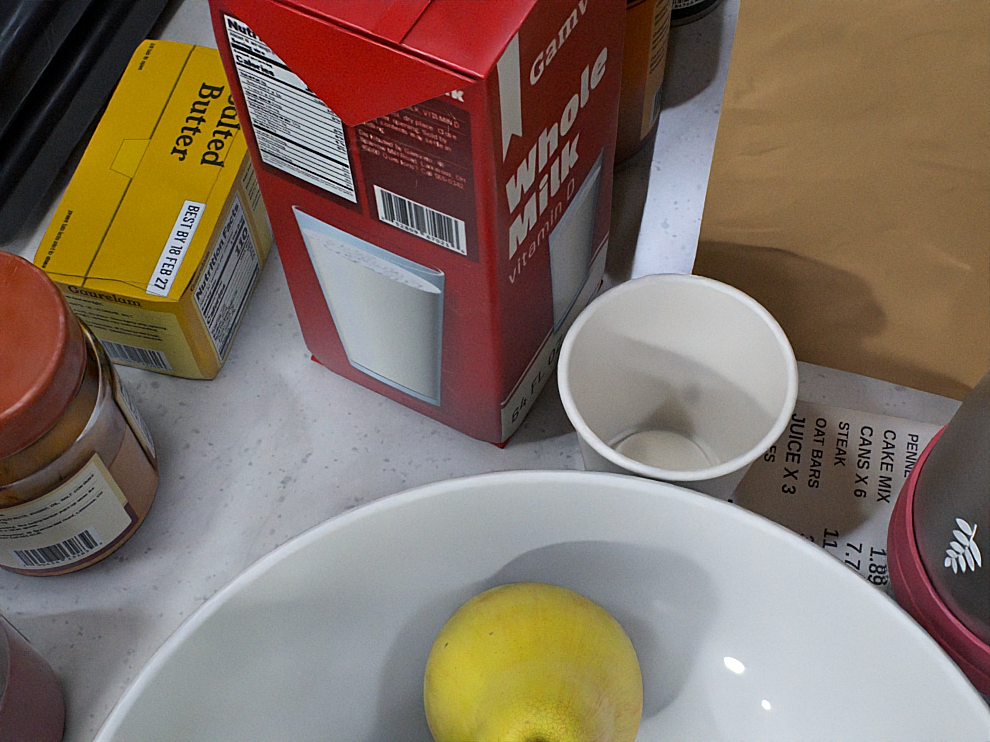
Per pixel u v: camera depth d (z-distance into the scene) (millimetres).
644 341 520
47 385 451
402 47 372
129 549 549
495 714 392
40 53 590
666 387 546
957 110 447
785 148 472
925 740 435
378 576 469
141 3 648
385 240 463
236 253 571
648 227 614
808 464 558
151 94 575
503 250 444
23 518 490
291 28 387
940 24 416
